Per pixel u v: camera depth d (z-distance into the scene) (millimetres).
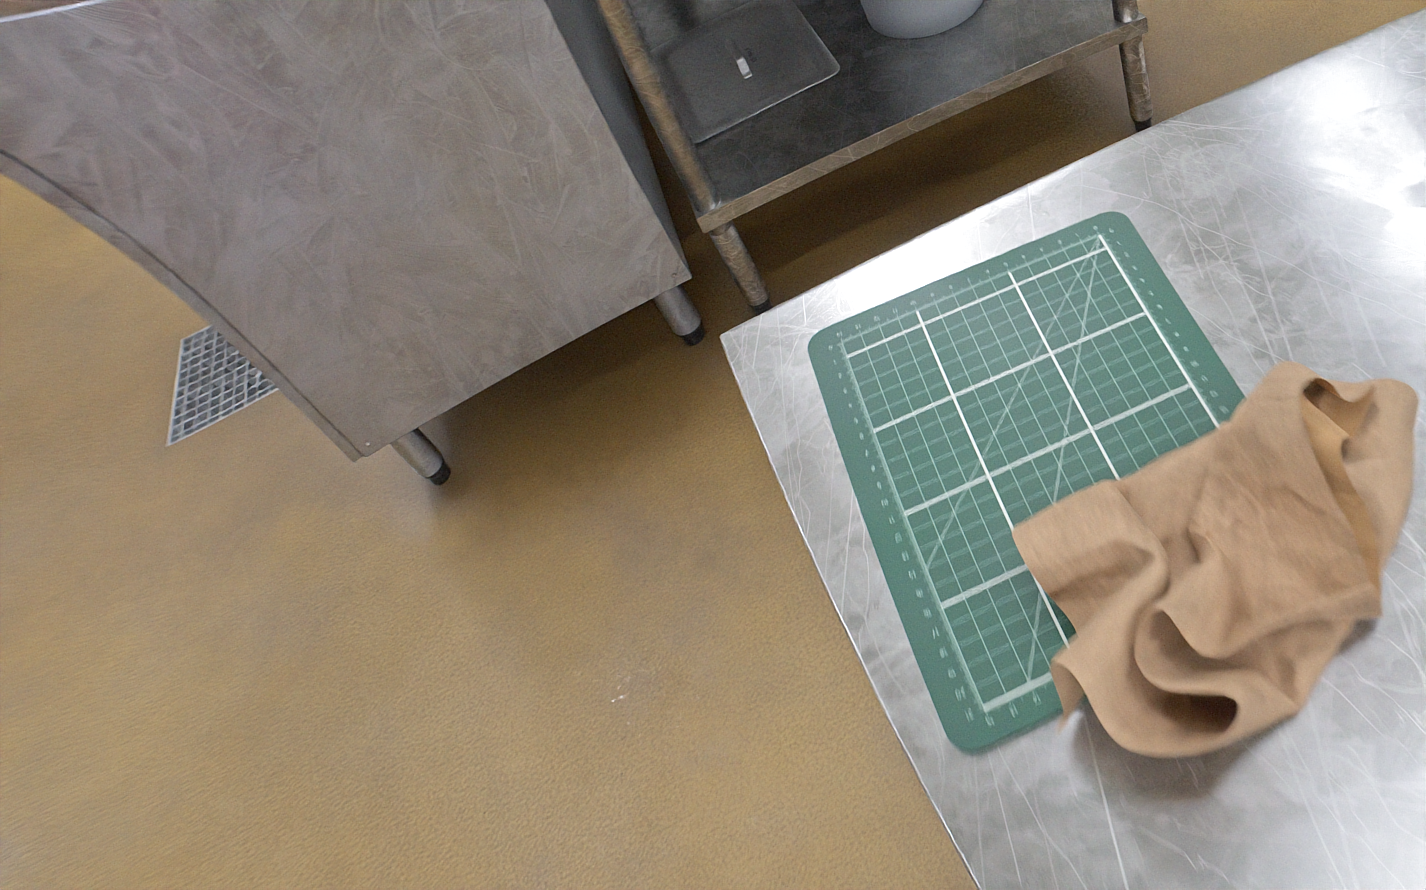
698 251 1776
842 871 1163
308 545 1373
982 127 1972
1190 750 370
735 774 1226
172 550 1350
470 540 1403
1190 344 540
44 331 1635
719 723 1266
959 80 1680
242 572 1334
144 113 904
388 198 1147
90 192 912
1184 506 470
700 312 1690
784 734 1264
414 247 1207
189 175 961
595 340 1649
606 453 1513
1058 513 437
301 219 1077
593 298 1442
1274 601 446
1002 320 547
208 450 1472
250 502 1413
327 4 971
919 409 512
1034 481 489
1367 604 424
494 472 1480
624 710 1265
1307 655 433
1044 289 561
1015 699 425
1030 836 393
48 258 1762
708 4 1835
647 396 1582
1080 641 380
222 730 1181
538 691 1268
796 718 1279
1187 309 553
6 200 1877
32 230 1816
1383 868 390
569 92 1245
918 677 432
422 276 1237
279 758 1163
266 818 1113
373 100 1068
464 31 1104
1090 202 604
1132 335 543
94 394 1541
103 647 1247
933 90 1665
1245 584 449
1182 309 553
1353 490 433
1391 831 399
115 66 868
